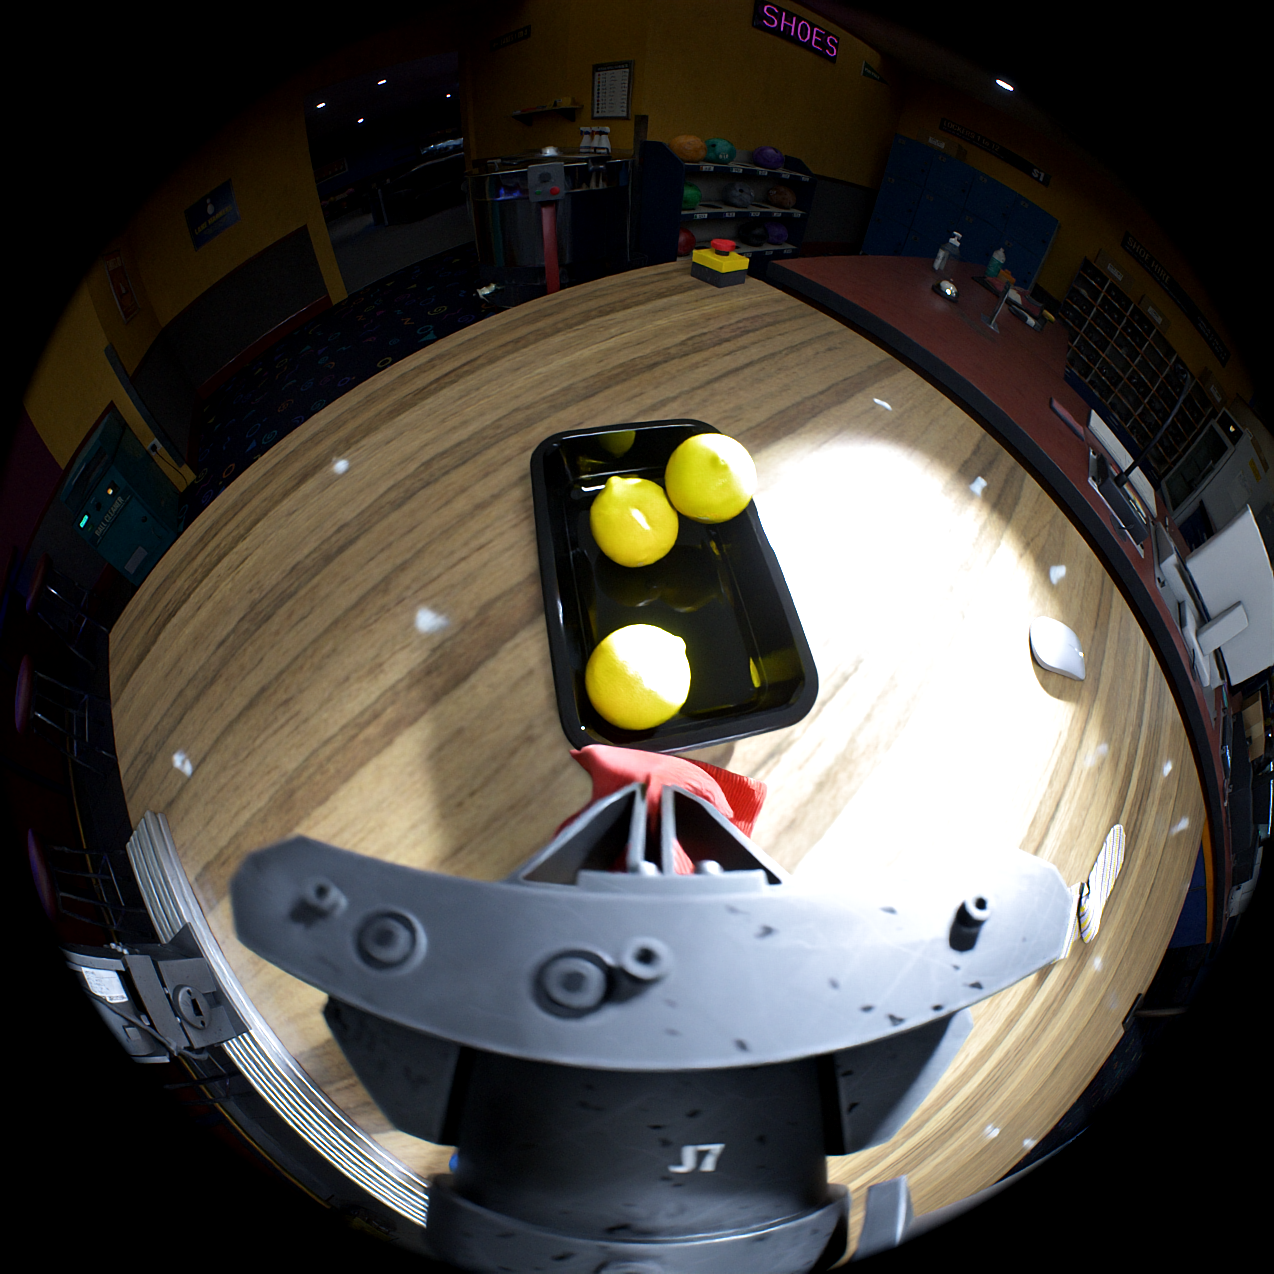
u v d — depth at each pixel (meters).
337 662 0.308
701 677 0.318
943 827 0.276
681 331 0.504
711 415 0.431
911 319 0.614
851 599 0.351
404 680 0.306
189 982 0.113
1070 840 0.260
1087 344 1.864
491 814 0.273
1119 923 0.201
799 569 0.359
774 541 0.369
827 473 0.408
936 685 0.323
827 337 0.535
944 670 0.329
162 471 1.313
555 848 0.085
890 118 1.367
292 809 0.257
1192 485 0.918
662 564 0.352
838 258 0.736
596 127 1.239
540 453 0.331
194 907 0.188
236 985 0.166
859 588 0.356
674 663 0.260
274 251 1.499
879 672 0.326
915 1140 0.129
